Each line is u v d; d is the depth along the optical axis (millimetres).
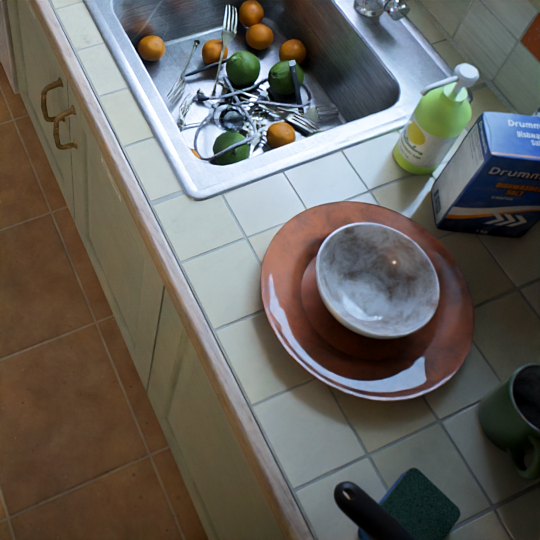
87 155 1553
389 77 1239
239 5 1495
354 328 912
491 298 1014
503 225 1040
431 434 910
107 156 1148
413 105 1196
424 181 1118
